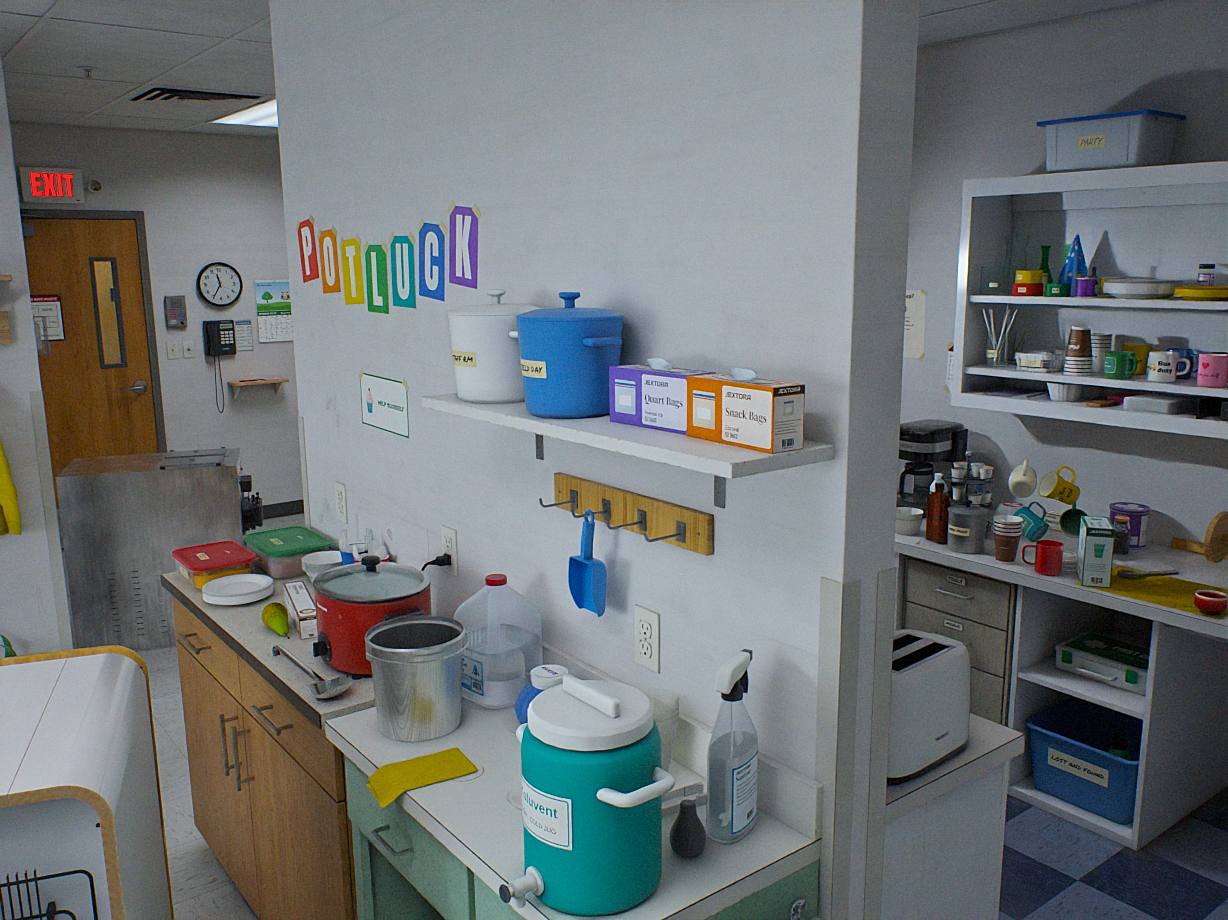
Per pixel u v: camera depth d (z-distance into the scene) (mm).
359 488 2872
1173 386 3206
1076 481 3800
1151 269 3484
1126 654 3308
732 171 1574
